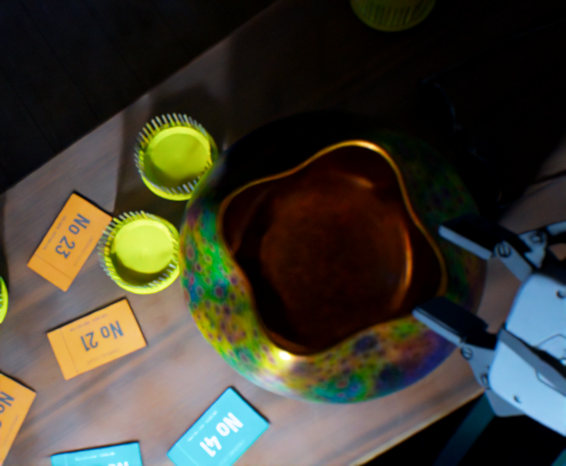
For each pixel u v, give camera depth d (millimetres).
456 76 821
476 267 697
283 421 823
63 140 1891
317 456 811
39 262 906
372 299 804
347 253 815
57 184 914
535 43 806
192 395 849
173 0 1864
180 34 1850
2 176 1919
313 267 822
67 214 905
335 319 811
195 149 872
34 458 884
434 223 691
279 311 825
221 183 740
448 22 829
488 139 806
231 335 740
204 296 759
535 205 789
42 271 904
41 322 900
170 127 875
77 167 911
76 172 910
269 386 741
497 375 561
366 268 809
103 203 898
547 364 530
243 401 836
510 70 809
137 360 868
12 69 1945
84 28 1911
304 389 722
